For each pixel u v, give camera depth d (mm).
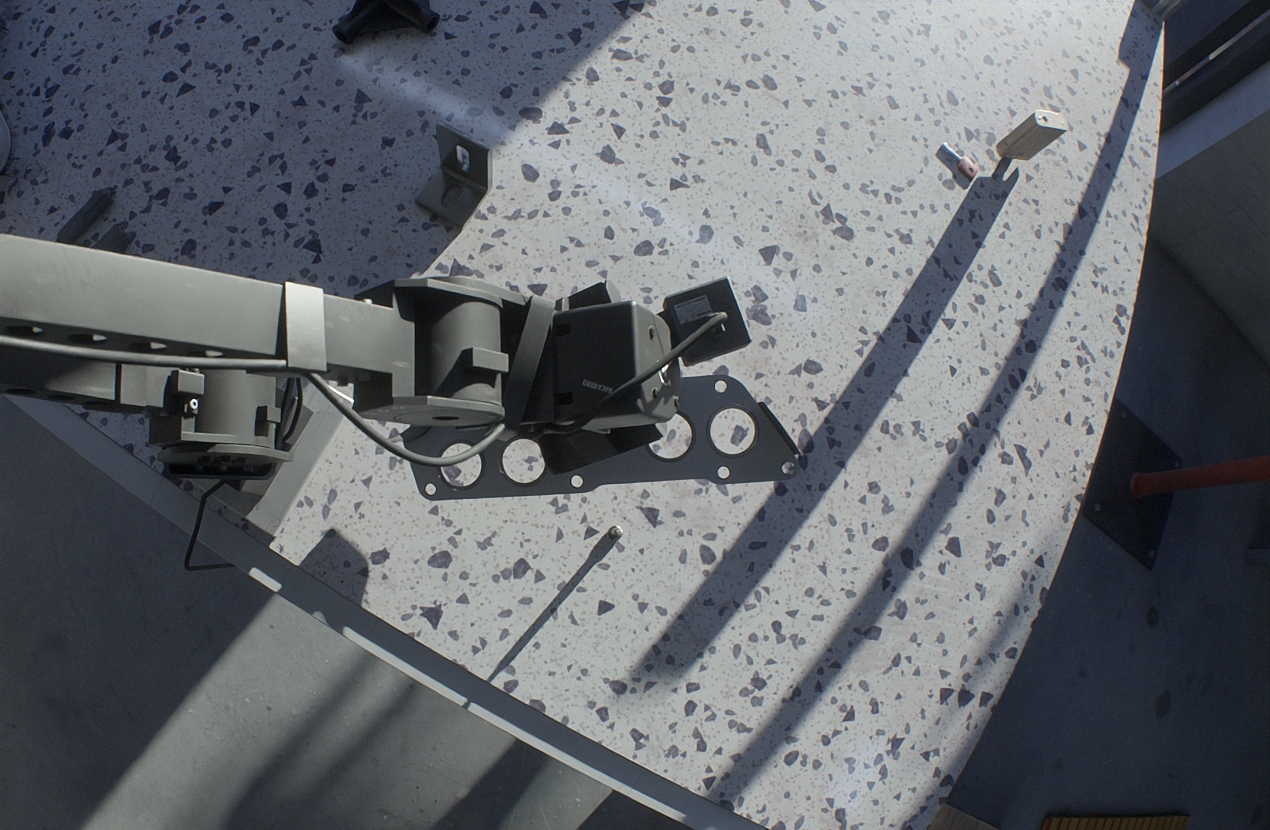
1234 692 1309
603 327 419
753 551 662
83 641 1382
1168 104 1216
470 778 1346
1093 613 1354
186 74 727
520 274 694
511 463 674
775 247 695
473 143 623
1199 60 1092
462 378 389
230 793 1345
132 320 284
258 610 1387
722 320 408
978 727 636
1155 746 1305
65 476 1421
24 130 725
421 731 1358
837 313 687
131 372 429
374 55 724
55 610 1390
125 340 291
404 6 705
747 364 682
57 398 413
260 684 1371
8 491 1419
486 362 391
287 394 576
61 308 264
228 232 703
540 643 655
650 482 670
